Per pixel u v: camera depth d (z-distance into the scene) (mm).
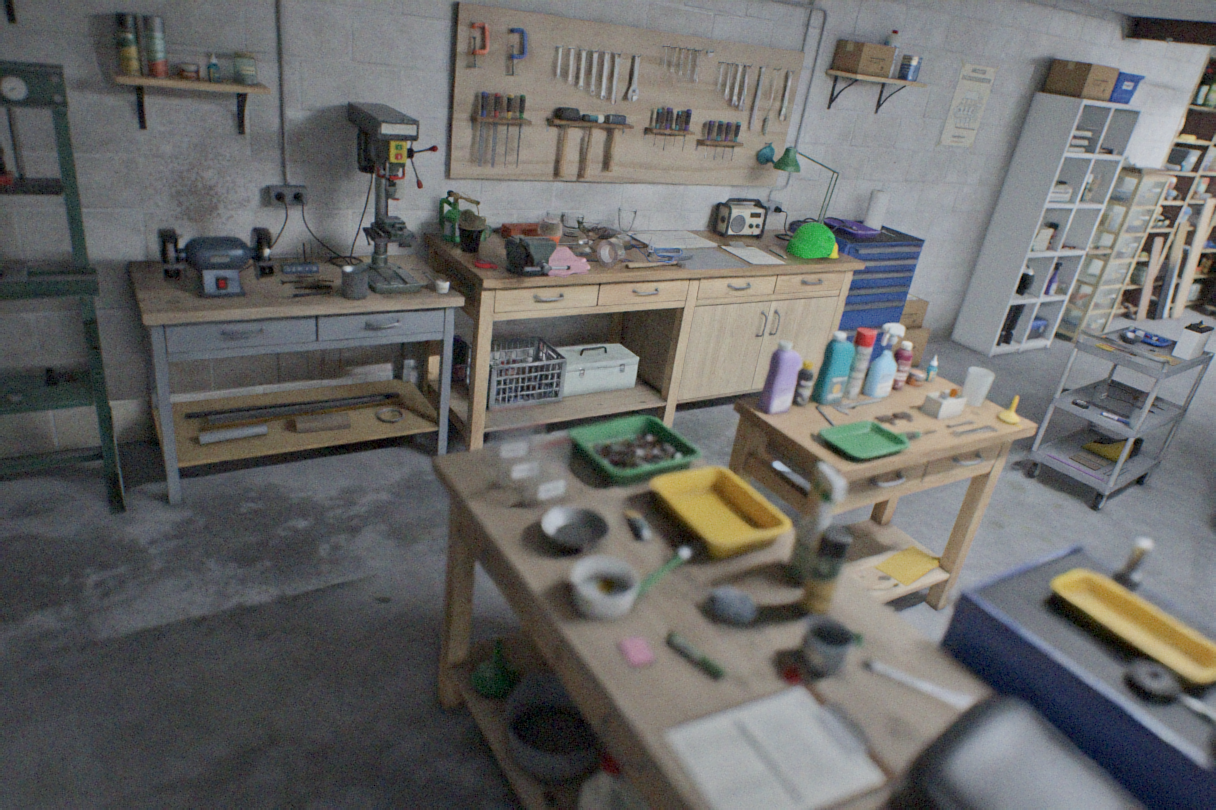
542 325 4331
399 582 2898
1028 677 1549
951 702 1521
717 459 4062
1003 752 1289
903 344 2869
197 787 2078
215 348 2952
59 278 2760
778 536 1899
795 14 4304
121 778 2072
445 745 2297
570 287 3547
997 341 6177
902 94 4968
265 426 3333
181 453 3133
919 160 5308
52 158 2912
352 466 3546
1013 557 3608
